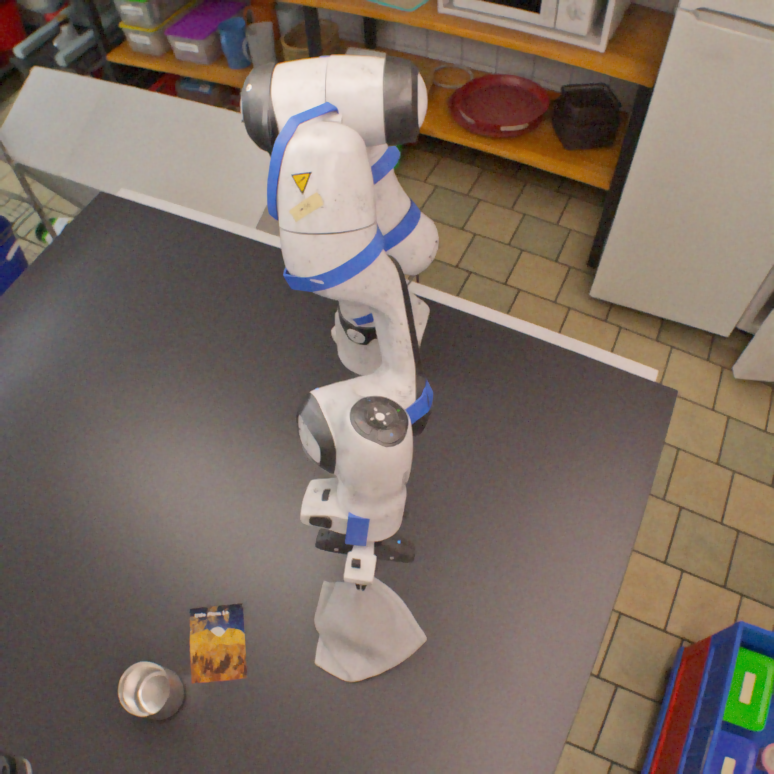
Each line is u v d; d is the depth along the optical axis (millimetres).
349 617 975
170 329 1383
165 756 943
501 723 962
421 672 1008
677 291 2221
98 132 1907
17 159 1974
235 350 1348
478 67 2578
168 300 1426
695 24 1454
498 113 2361
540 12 1860
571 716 962
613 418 1238
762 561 1900
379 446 727
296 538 1133
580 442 1214
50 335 1388
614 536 1115
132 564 1112
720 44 1468
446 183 2820
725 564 1903
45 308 1431
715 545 1937
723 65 1510
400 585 1085
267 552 1121
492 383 1287
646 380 1281
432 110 2421
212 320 1391
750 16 1373
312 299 1412
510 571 1091
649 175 1884
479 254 2592
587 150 2280
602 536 1116
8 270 2220
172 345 1360
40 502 1177
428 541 1124
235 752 947
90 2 2561
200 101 3168
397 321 798
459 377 1297
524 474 1184
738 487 2035
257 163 1754
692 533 1962
